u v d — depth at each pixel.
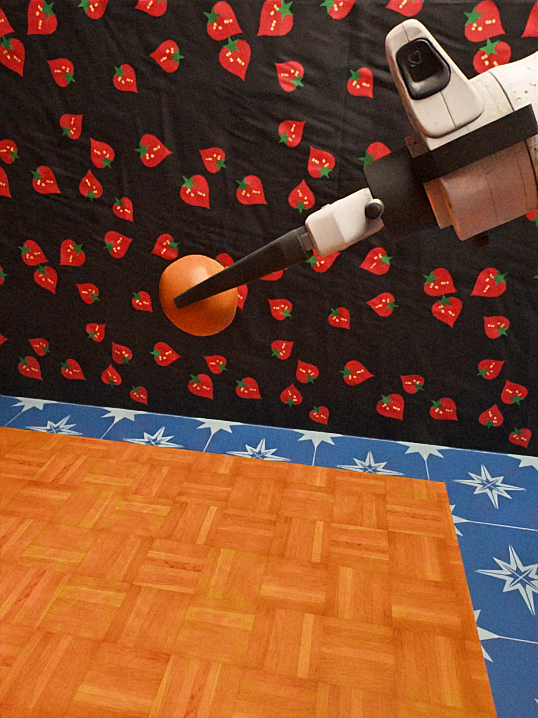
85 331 0.827
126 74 0.662
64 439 0.785
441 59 0.284
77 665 0.462
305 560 0.580
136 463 0.735
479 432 0.780
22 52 0.672
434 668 0.468
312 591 0.542
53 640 0.483
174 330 0.799
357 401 0.794
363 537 0.615
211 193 0.704
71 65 0.669
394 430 0.803
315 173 0.671
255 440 0.801
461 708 0.437
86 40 0.654
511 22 0.572
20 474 0.705
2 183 0.750
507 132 0.272
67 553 0.580
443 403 0.771
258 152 0.672
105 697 0.437
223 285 0.349
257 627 0.501
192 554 0.583
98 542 0.596
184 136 0.680
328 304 0.739
